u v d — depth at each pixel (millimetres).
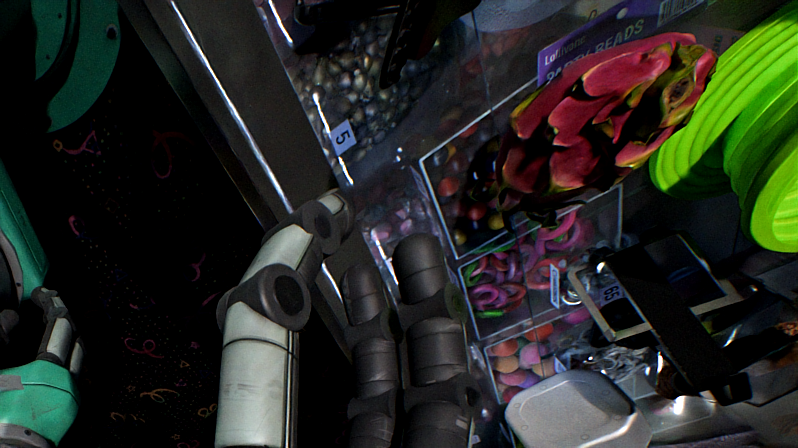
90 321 1574
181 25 259
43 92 1006
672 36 205
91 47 941
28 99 1017
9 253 468
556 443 428
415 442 134
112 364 1738
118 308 1526
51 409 253
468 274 693
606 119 211
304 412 1936
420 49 196
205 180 1189
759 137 252
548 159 243
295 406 110
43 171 1181
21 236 474
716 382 304
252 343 110
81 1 885
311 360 1693
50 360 270
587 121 220
